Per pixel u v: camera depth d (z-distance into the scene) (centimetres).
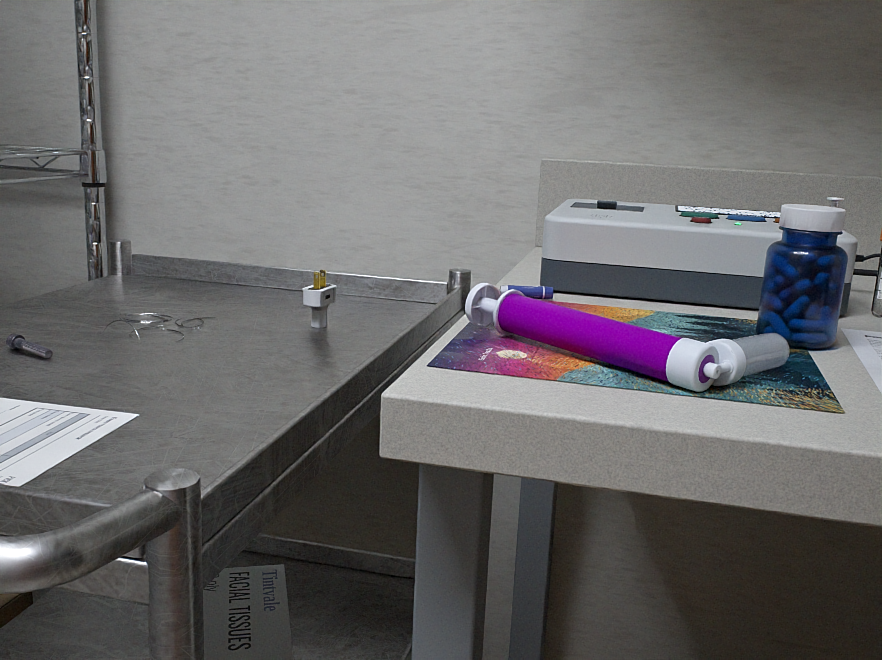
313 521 120.1
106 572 41.5
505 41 100.2
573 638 114.7
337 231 110.0
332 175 108.6
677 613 110.5
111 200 116.6
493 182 104.0
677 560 108.9
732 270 72.1
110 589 41.7
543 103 100.7
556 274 75.7
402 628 96.6
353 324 87.4
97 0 110.8
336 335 82.9
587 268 74.9
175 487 39.6
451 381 50.2
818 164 95.2
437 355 55.0
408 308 95.5
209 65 109.2
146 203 115.5
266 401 63.8
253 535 47.9
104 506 41.0
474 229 105.8
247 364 72.5
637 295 74.4
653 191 97.9
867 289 84.9
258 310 91.4
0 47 115.5
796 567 105.6
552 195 100.6
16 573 33.9
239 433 57.5
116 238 117.7
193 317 87.3
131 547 37.6
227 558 45.0
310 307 84.8
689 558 108.5
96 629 93.9
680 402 48.3
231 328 83.7
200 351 75.6
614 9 96.7
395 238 108.4
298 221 111.0
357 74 105.0
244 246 113.5
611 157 100.2
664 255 73.2
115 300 92.9
